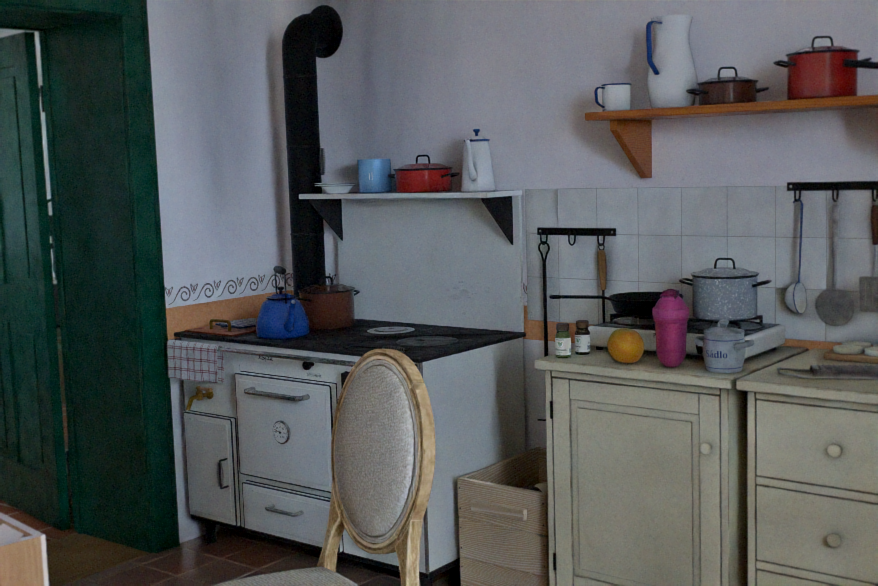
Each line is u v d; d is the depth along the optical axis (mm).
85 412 4316
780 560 2886
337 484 2629
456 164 4041
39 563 1753
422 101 4104
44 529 4492
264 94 4497
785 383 2811
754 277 3184
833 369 2869
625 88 3358
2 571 1714
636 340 3117
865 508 2738
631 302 3315
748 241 3393
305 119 4232
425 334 3922
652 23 3331
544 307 3829
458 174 3899
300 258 4293
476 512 3544
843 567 2787
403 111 4163
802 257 3298
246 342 3922
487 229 3942
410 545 2360
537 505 3397
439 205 4060
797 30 3243
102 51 4007
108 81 4005
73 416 4361
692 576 3048
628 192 3622
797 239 3301
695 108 3171
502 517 3484
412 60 4111
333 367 3703
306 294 4105
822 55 2985
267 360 3893
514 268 3890
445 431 3585
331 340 3855
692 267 3514
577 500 3253
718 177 3438
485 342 3715
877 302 3145
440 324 4118
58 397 4388
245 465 3975
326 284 4165
